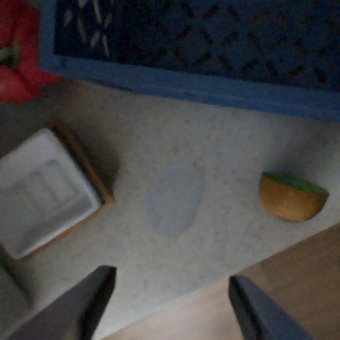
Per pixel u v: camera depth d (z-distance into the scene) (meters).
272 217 0.269
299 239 0.270
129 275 0.306
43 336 0.054
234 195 0.271
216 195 0.273
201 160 0.269
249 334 0.071
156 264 0.298
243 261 0.283
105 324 0.323
